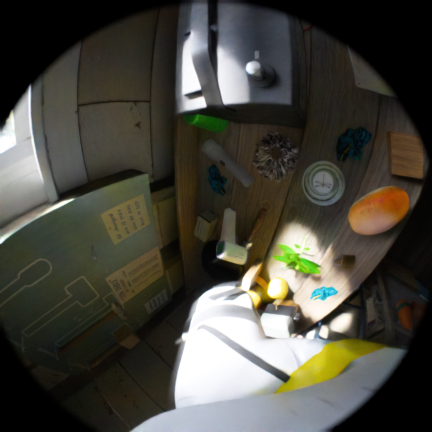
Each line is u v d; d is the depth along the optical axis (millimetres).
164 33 178
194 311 841
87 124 221
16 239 123
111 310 389
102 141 275
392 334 227
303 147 252
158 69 262
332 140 204
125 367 503
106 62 153
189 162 422
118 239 338
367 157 168
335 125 184
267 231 410
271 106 119
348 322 692
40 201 195
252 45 77
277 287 408
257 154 306
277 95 102
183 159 398
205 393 50
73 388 274
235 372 62
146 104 310
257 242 450
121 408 309
